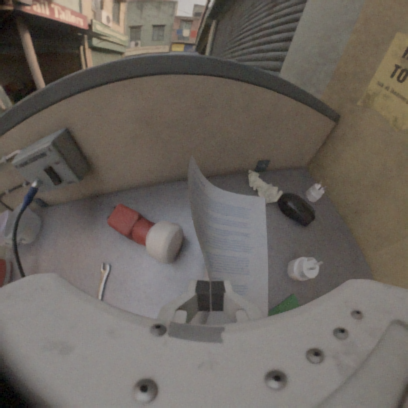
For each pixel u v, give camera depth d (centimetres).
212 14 81.5
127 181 18.8
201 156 23.1
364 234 25.2
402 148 13.0
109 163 13.8
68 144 5.7
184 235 18.2
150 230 12.4
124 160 15.4
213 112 16.9
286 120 23.2
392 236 16.7
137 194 19.8
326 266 20.0
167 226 13.4
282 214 26.4
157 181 22.9
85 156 9.8
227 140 22.5
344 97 23.3
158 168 20.6
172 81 10.6
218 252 17.9
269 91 16.7
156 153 18.0
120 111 9.6
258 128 22.8
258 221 23.6
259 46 54.6
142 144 15.4
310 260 15.4
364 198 25.3
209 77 12.1
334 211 32.2
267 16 33.7
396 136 13.7
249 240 20.7
